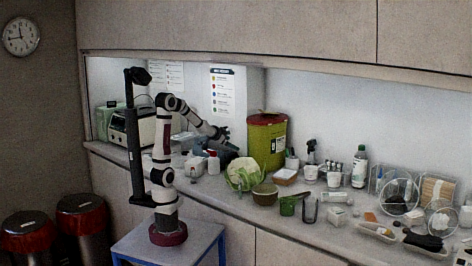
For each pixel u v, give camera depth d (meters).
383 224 1.590
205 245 1.631
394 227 1.558
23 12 2.308
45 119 2.594
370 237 1.498
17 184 2.500
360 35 1.239
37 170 2.607
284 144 2.239
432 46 1.077
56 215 2.565
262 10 1.491
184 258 1.535
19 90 2.406
